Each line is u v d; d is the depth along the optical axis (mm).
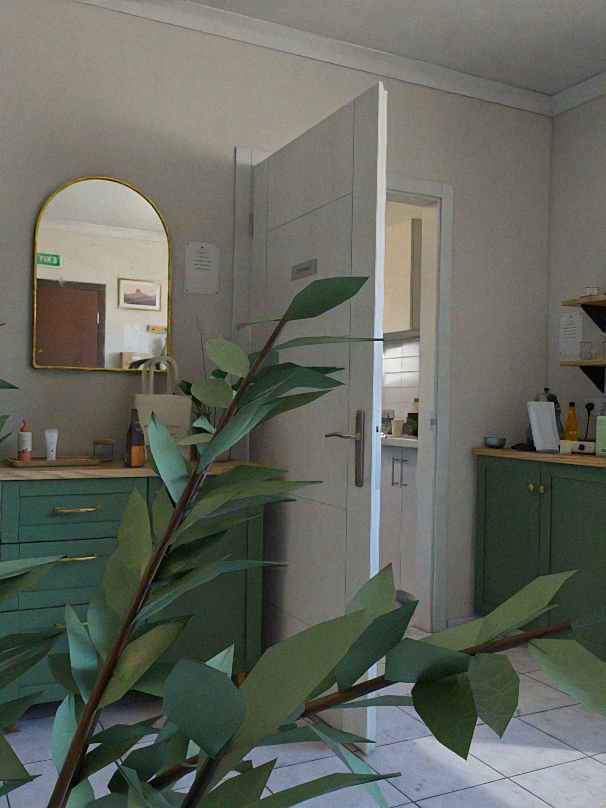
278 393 352
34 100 2855
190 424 2949
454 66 3583
